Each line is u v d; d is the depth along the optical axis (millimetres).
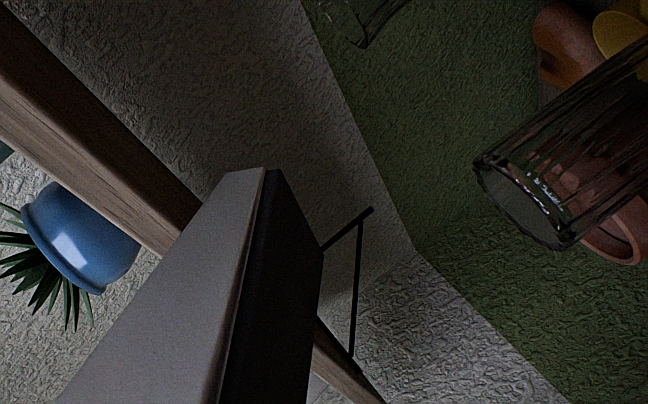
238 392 64
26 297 638
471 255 958
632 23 546
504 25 718
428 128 784
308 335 82
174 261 75
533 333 888
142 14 487
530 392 865
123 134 471
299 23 569
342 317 1005
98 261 442
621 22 544
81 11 462
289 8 553
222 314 67
